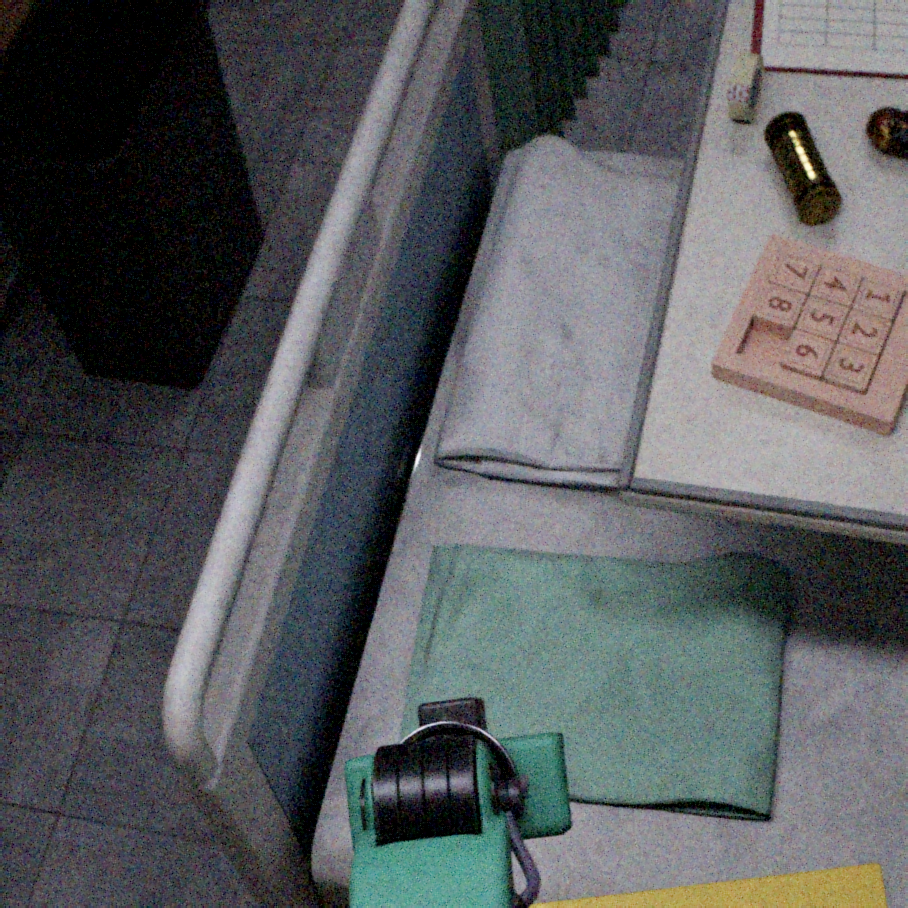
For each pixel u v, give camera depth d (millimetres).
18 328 2618
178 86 2170
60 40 2285
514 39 1834
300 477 1337
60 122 2335
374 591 1569
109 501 2431
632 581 1457
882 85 1328
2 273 2499
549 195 1616
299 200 2646
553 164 1630
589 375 1560
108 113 2450
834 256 1230
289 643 1347
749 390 1207
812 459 1173
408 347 1558
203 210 2352
